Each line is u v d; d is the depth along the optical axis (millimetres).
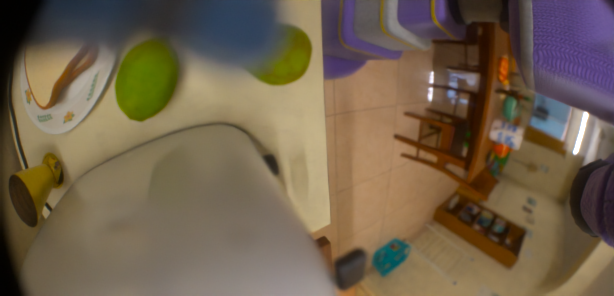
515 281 1752
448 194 3227
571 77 134
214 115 169
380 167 1691
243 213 63
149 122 129
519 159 3937
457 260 2365
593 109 152
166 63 94
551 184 3139
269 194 84
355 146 1426
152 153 98
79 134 76
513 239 2418
